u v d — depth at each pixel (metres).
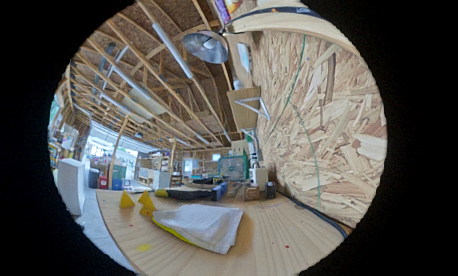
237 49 0.495
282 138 0.279
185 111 4.507
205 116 2.714
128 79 0.964
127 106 1.787
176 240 0.058
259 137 0.725
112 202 0.083
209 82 3.343
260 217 0.128
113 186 1.174
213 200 0.276
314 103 0.096
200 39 0.213
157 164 3.903
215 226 0.101
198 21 0.632
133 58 1.045
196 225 0.100
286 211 0.118
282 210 0.130
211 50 0.283
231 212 0.165
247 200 0.251
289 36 0.053
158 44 1.002
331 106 0.059
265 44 0.145
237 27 0.094
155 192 0.252
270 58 0.173
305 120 0.137
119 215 0.058
